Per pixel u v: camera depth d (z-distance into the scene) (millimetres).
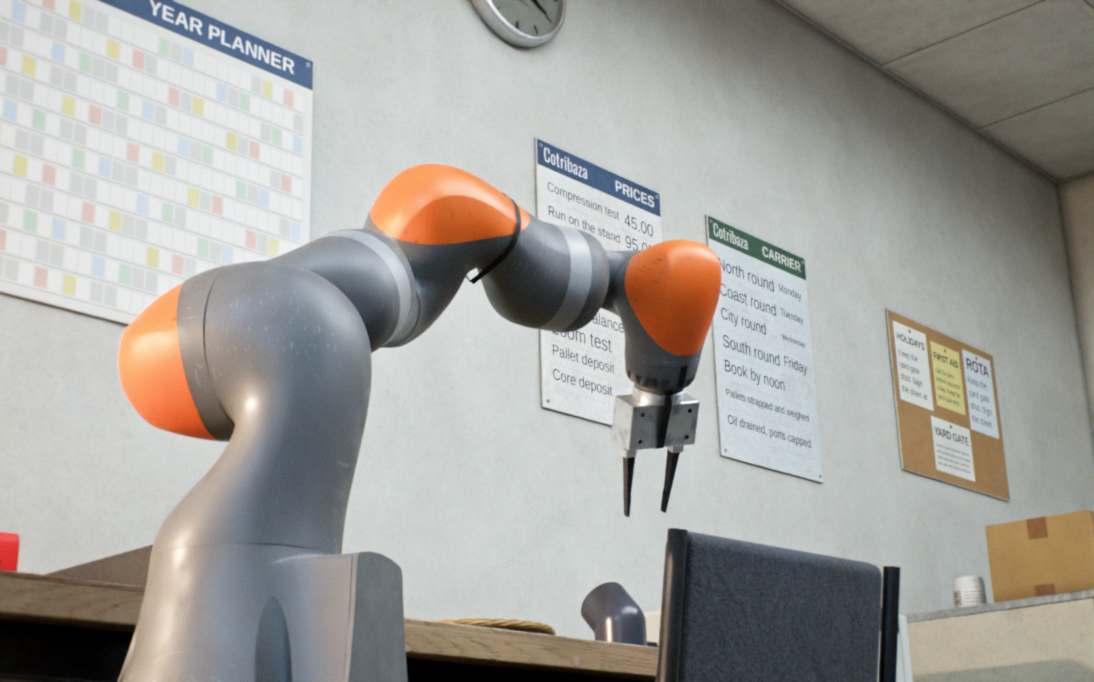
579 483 3146
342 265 1594
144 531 2357
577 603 3057
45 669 1458
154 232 2492
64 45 2445
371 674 1317
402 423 2814
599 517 3168
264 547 1333
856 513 3928
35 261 2317
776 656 1769
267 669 1296
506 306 1919
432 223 1780
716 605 1706
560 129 3372
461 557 2848
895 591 1926
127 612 1491
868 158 4426
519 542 2973
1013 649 3547
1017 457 4706
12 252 2291
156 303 1446
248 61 2728
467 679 1861
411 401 2844
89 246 2394
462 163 3103
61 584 1446
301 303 1399
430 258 1791
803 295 3967
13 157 2330
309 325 1391
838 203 4232
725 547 1726
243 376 1380
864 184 4371
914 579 4070
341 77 2902
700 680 1678
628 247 3448
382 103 2969
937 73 4655
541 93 3350
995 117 4949
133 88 2527
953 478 4350
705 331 2071
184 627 1300
